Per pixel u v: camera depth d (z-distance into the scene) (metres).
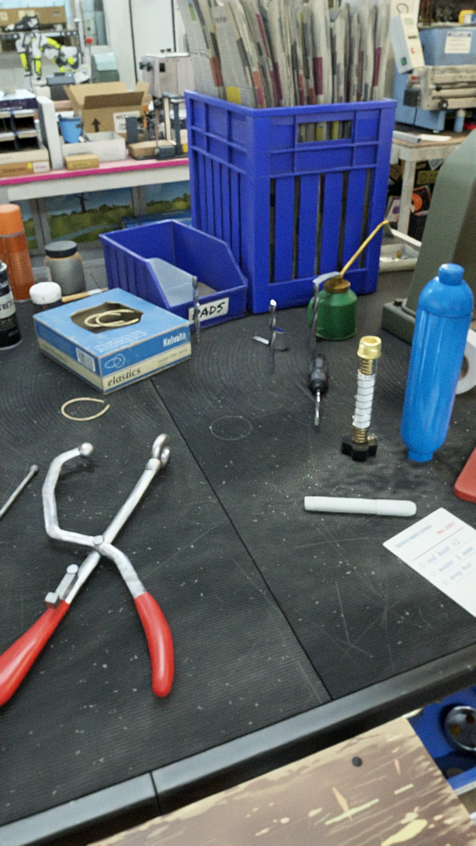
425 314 0.731
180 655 0.607
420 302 0.737
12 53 5.594
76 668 0.596
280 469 0.848
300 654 0.604
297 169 1.147
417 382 0.780
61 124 2.545
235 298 1.235
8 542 0.742
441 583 0.673
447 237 1.038
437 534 0.735
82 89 3.076
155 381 1.056
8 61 5.605
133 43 5.223
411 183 2.843
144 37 4.895
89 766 0.517
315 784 0.491
